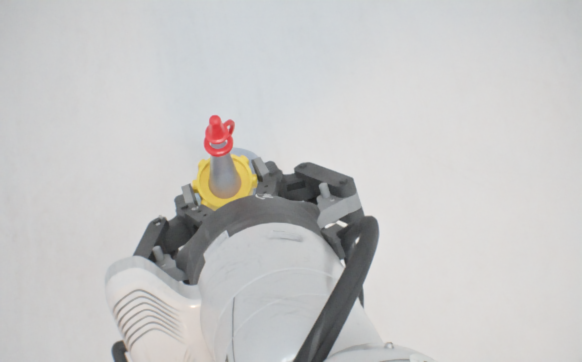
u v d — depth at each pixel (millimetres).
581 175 749
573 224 737
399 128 758
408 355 318
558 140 758
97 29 780
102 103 760
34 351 698
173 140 751
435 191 743
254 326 391
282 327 381
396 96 766
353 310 400
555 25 790
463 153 753
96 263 720
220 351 410
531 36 786
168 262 545
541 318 713
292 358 375
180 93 763
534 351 705
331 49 778
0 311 706
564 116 765
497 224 735
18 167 742
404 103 765
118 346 478
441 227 734
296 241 450
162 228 573
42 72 767
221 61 773
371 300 715
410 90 768
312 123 758
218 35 780
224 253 457
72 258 720
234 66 772
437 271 723
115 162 745
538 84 773
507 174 748
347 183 548
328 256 450
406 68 774
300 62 774
